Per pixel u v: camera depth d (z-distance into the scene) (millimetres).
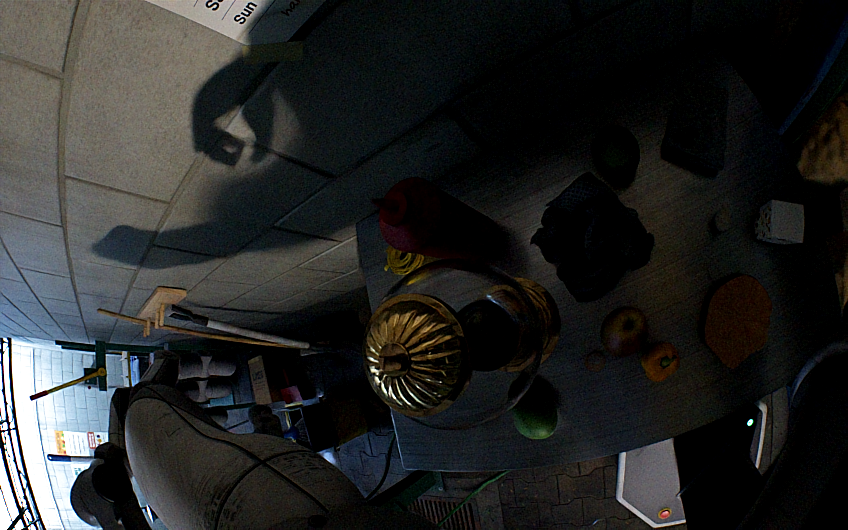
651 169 309
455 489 1116
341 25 247
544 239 369
